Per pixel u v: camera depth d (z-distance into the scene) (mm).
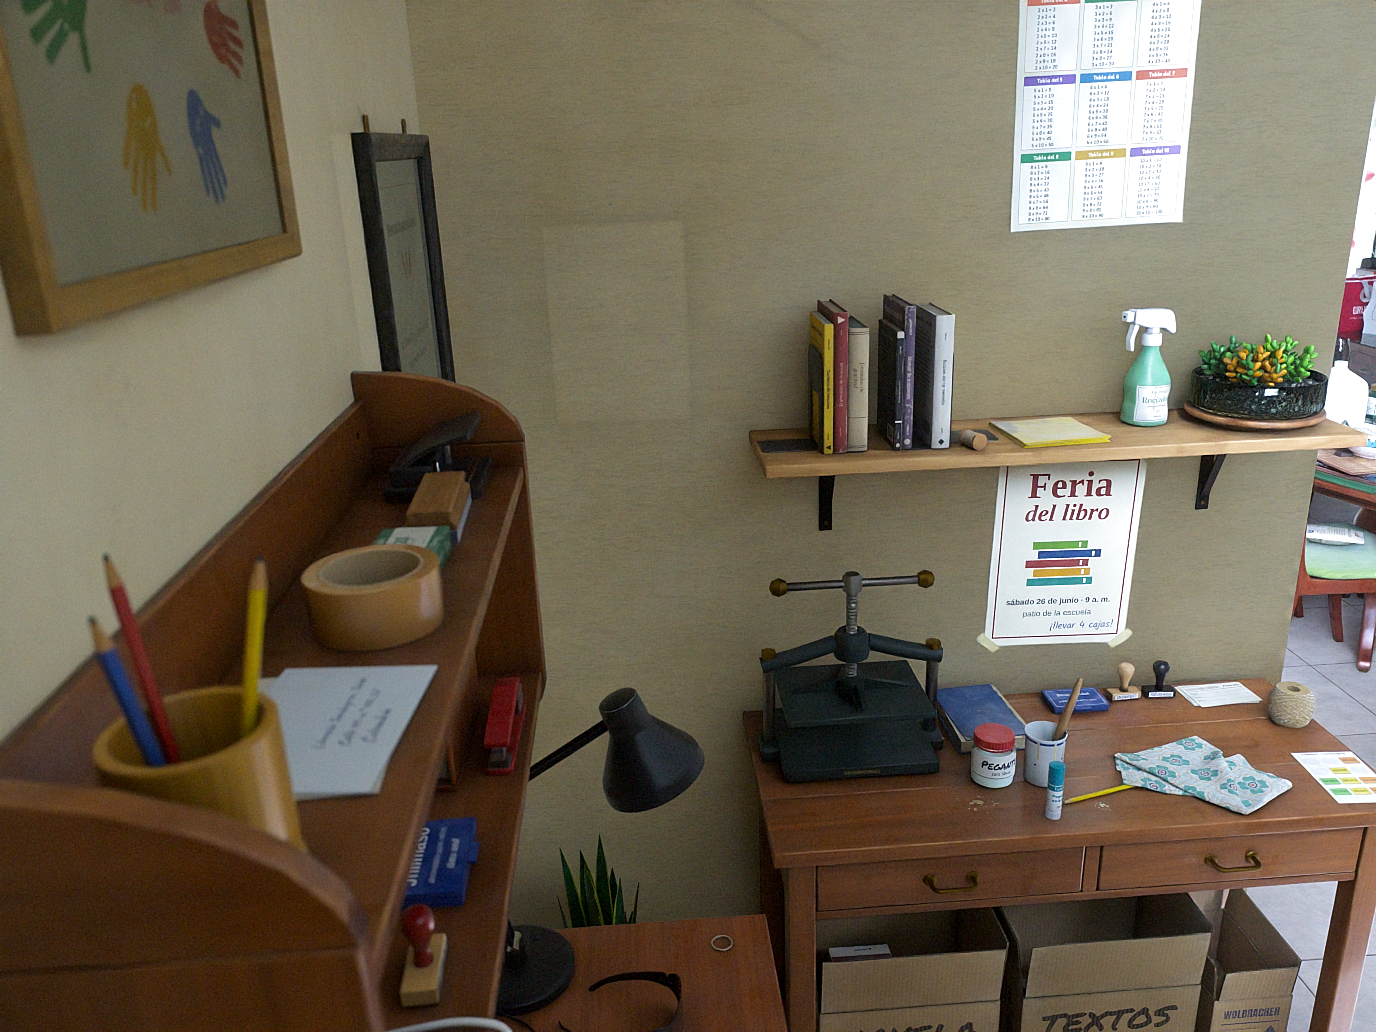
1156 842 1740
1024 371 1929
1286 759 1868
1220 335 1930
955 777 1853
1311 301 1920
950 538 2027
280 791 519
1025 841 1694
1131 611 2102
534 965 1436
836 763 1858
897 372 1726
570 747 1353
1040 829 1708
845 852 1679
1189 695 2084
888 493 1989
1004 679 2134
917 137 1786
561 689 2079
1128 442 1767
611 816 2180
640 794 1302
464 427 1159
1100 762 1881
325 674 770
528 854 2197
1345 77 1798
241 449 874
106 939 455
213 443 817
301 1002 472
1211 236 1871
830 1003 1900
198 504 783
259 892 452
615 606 2029
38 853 439
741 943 1490
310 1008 473
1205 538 2060
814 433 1840
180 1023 471
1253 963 2094
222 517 826
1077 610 2091
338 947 464
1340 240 1888
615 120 1747
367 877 558
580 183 1776
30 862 440
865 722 1830
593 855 2208
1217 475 2019
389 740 680
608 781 1335
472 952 885
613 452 1930
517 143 1749
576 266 1819
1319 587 3352
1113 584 2078
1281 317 1927
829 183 1801
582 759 2132
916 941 2178
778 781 1862
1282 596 2112
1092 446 1753
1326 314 1930
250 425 898
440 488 1075
